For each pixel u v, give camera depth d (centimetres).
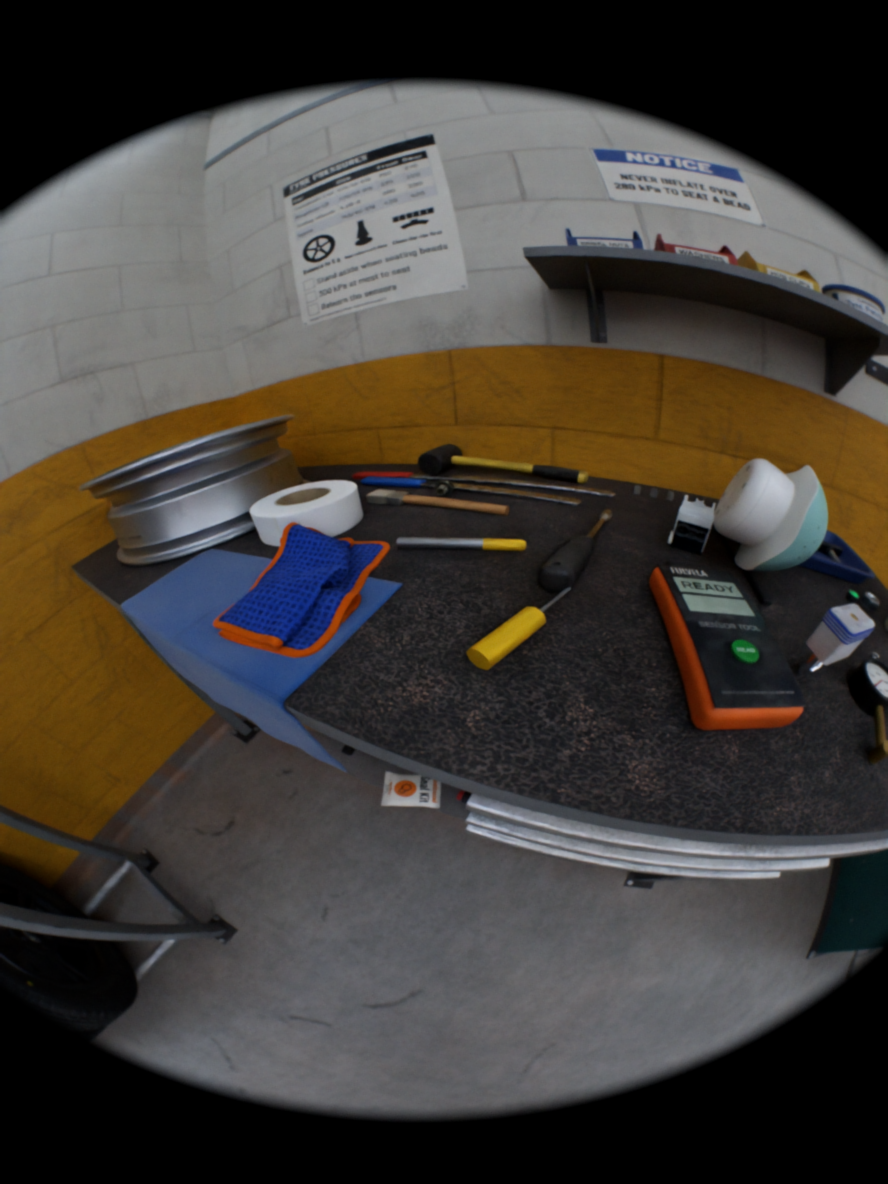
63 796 54.3
